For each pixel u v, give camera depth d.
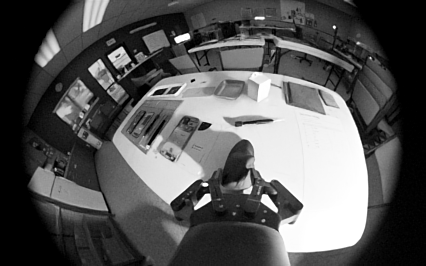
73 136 1.192
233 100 0.318
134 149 0.322
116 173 1.246
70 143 1.088
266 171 0.181
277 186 0.092
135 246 0.536
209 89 0.390
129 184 1.066
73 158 0.844
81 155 1.222
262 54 0.554
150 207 0.842
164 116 0.368
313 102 0.219
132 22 1.552
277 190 0.087
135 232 0.660
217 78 0.430
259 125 0.243
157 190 0.215
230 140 0.242
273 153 0.196
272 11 1.817
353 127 0.122
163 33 2.690
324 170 0.130
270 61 1.724
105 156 1.650
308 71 1.437
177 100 0.402
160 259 0.459
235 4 2.209
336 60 0.372
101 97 1.946
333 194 0.091
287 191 0.079
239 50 0.551
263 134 0.227
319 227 0.071
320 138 0.169
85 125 1.590
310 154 0.163
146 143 0.315
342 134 0.139
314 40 1.691
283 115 0.238
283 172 0.168
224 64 0.705
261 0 1.569
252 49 0.525
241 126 0.250
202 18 3.354
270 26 2.552
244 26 2.917
